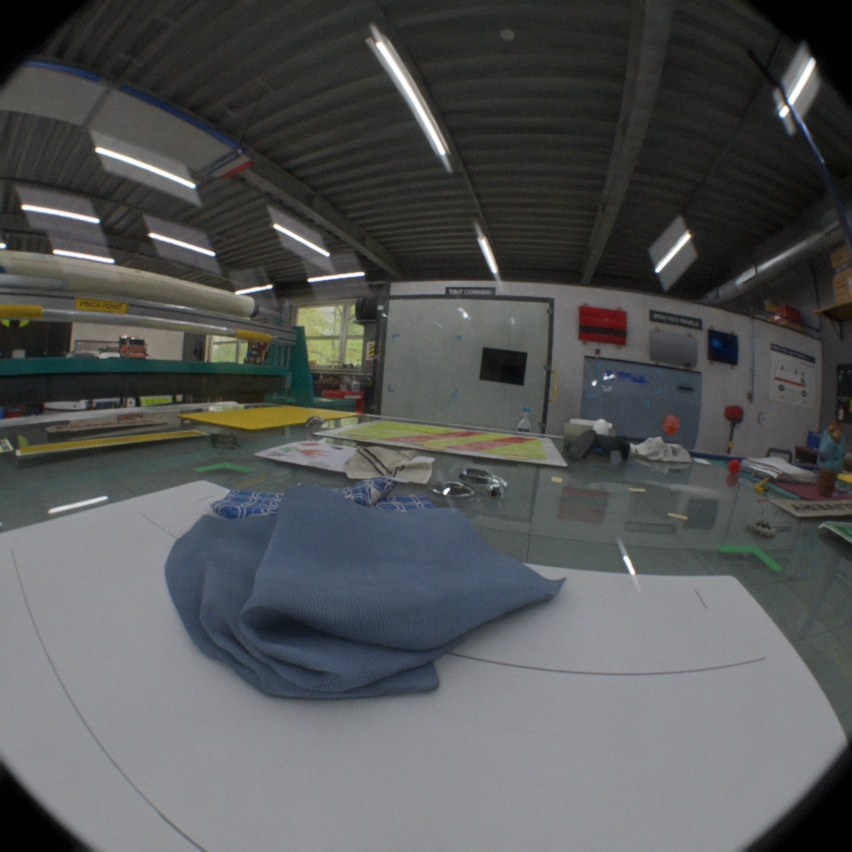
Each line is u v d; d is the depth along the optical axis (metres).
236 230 4.851
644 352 2.570
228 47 1.059
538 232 4.668
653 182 2.585
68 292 0.526
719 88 0.773
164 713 0.073
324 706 0.107
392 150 2.932
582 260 5.410
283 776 0.066
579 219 3.949
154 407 1.102
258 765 0.067
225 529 0.248
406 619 0.139
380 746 0.089
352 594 0.146
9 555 0.098
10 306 0.313
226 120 2.029
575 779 0.065
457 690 0.124
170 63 0.957
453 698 0.118
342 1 0.875
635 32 0.699
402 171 3.401
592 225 4.096
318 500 0.259
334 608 0.133
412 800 0.064
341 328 8.174
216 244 5.361
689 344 2.356
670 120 1.475
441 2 0.921
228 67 1.305
